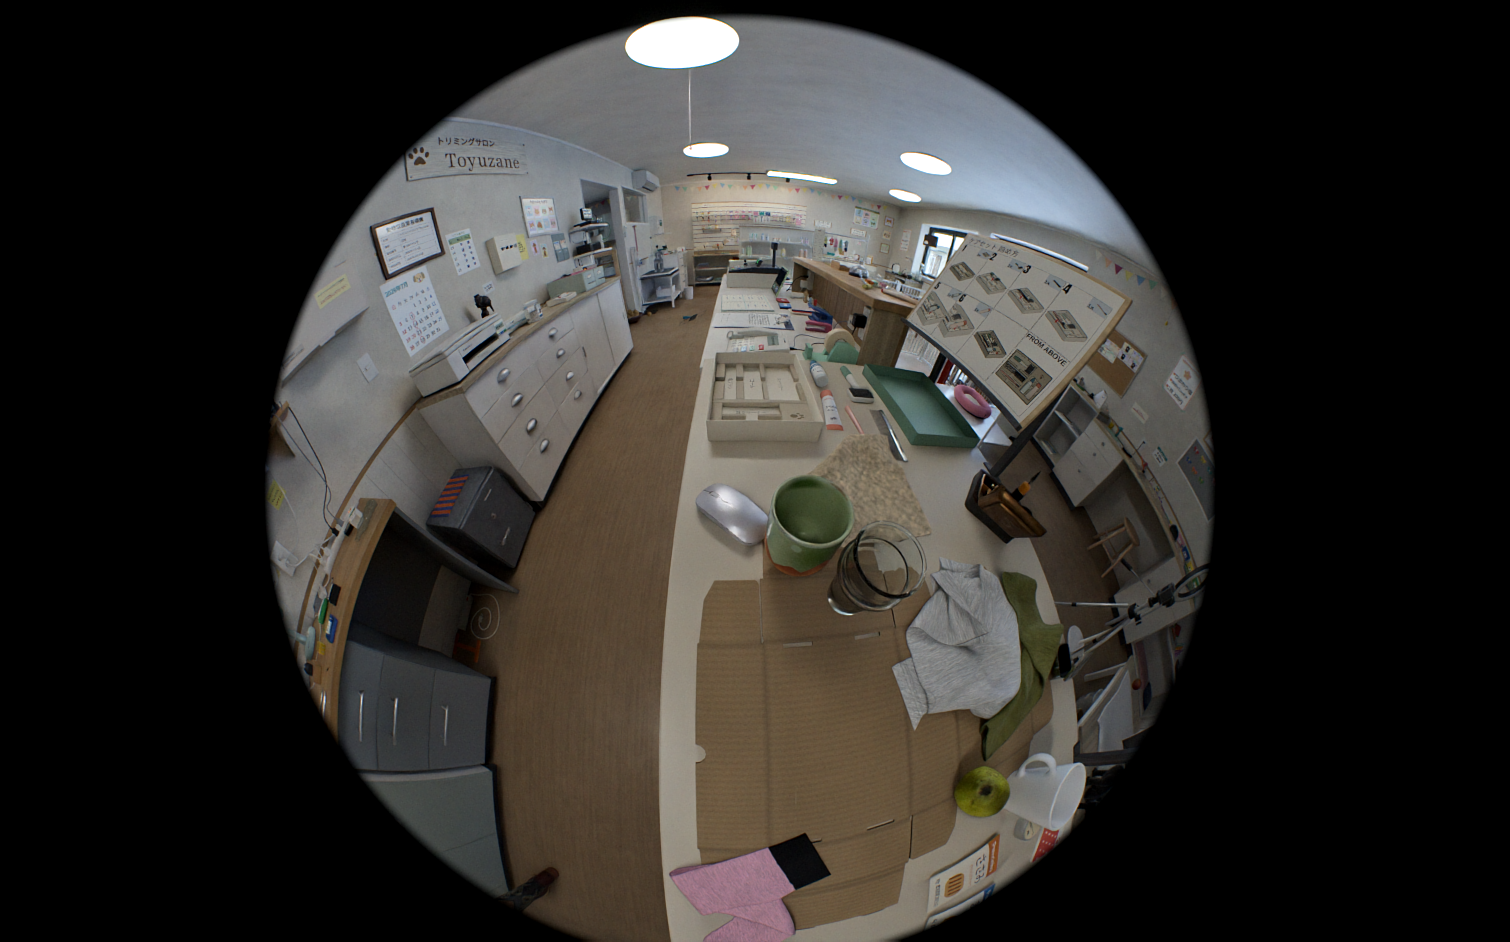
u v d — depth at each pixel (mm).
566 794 480
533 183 762
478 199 466
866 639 263
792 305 1194
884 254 4129
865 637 267
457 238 504
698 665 250
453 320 728
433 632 655
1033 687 172
